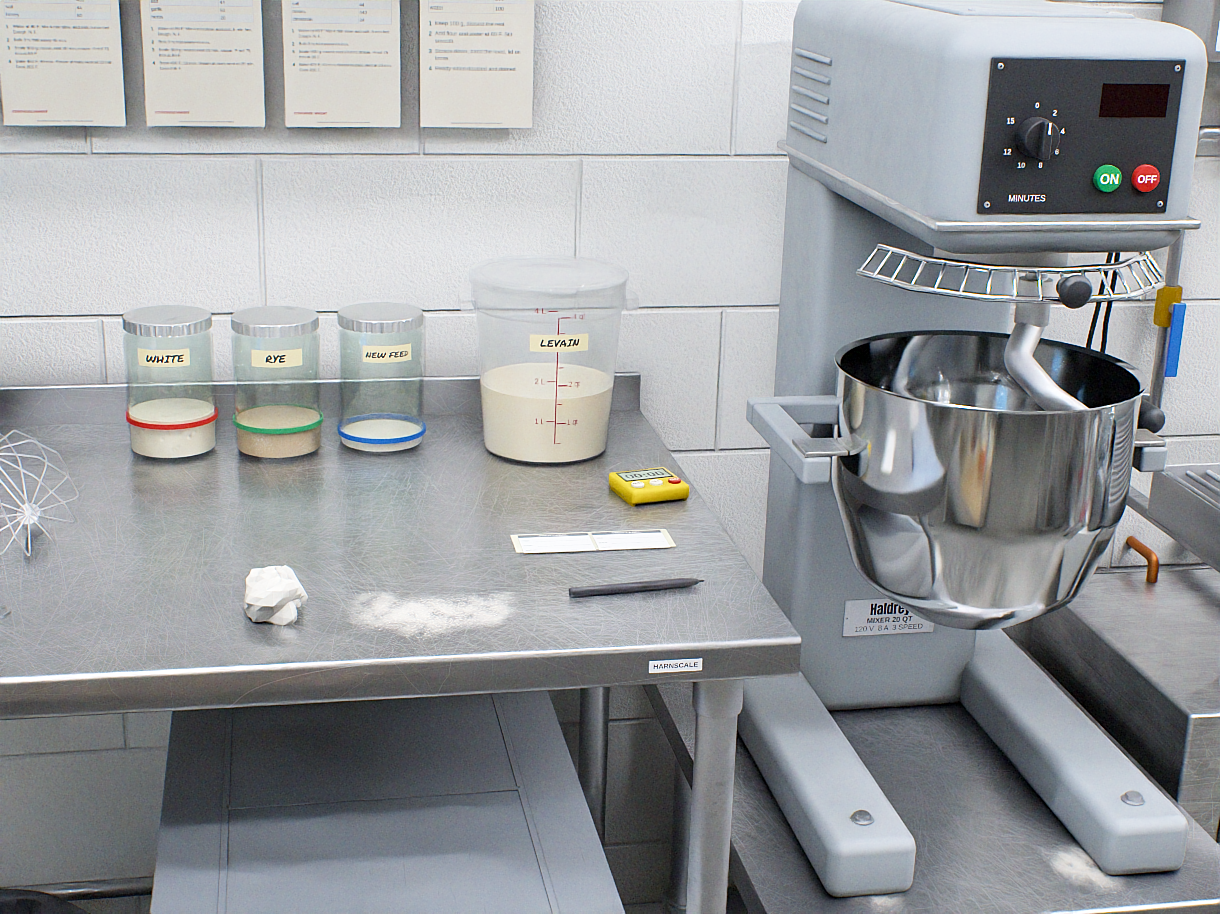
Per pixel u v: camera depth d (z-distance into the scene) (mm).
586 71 2207
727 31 2225
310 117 2132
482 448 2139
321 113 2133
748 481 2429
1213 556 2135
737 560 1807
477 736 2112
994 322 2159
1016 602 1865
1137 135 1695
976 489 1799
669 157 2262
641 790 2553
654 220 2285
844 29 1945
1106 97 1676
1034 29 1663
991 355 2082
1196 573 2549
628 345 2333
